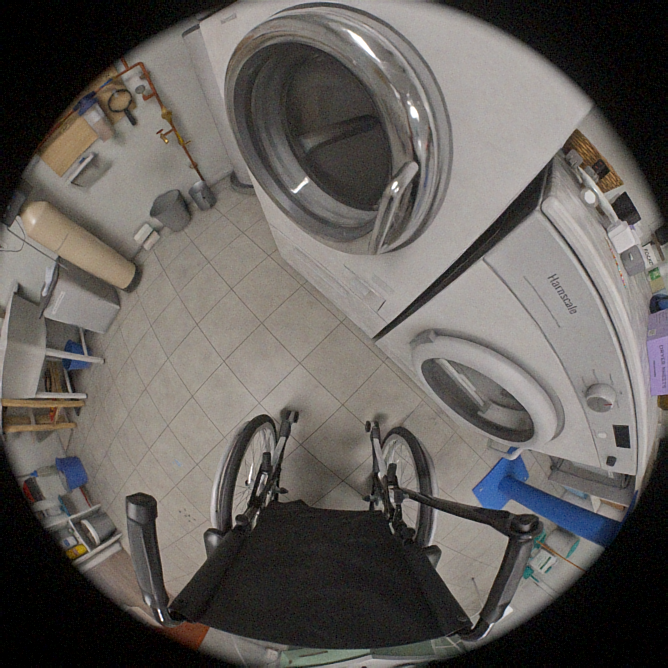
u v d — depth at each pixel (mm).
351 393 1004
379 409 987
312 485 894
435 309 429
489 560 674
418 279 399
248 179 1194
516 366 304
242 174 1150
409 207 228
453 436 950
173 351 1031
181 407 963
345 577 196
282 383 1010
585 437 194
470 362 380
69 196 386
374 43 59
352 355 1044
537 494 542
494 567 636
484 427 585
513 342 289
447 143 150
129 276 1021
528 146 82
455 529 798
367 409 987
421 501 296
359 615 107
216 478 429
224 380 1005
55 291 489
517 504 801
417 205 221
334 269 701
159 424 930
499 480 856
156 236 1175
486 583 578
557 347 199
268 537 299
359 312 846
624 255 90
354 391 1006
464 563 699
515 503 806
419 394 1003
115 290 1109
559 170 126
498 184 141
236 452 477
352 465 923
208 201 1203
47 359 621
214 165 1186
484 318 319
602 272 89
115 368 990
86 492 671
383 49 64
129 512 78
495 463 898
